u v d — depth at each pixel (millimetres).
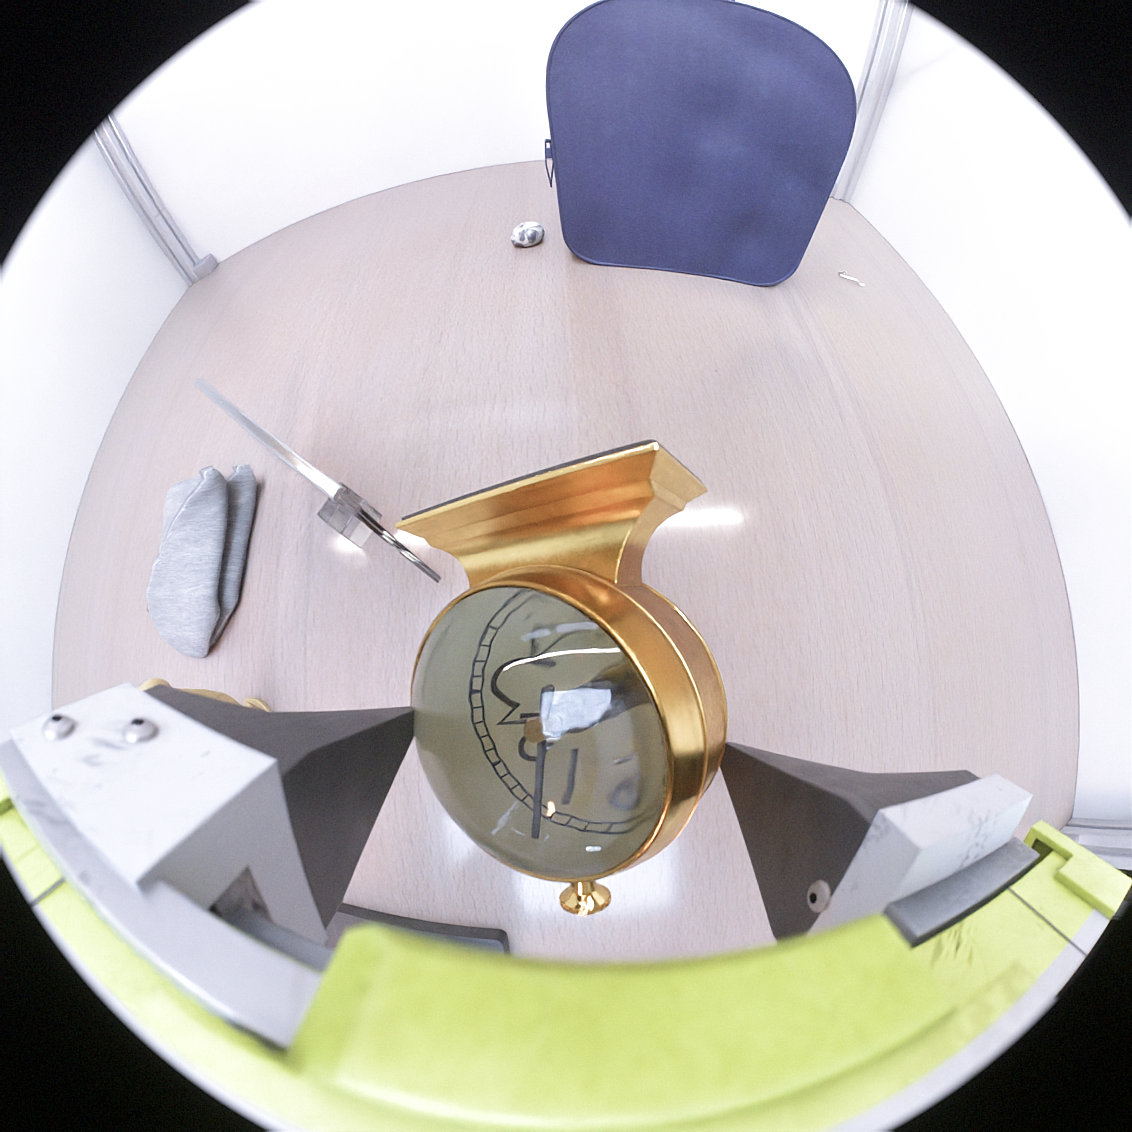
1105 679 160
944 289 346
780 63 110
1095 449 172
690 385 302
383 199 462
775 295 343
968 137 137
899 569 253
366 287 366
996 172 138
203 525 228
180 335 399
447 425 295
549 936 187
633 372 306
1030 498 271
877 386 307
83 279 185
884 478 276
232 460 299
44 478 224
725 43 106
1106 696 153
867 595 248
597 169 243
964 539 258
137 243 274
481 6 166
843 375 309
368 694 237
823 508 268
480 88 324
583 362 310
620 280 346
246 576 263
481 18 189
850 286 359
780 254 299
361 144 373
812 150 180
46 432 213
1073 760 176
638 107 178
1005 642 228
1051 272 149
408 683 239
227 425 315
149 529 283
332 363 327
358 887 194
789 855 58
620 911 192
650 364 309
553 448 286
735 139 190
